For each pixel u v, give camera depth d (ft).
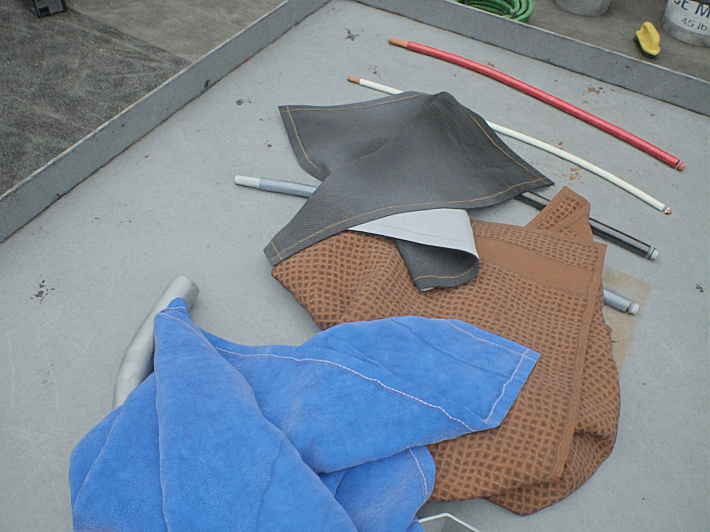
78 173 1.907
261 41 2.453
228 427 1.266
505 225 1.847
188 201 1.900
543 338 1.528
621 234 1.836
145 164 2.002
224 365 1.398
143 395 1.330
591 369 1.461
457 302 1.594
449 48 2.549
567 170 2.074
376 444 1.265
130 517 1.158
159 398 1.296
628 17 8.419
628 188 2.005
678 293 1.744
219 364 1.392
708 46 7.998
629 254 1.834
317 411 1.305
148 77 6.974
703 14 7.714
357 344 1.405
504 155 2.096
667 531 1.308
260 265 1.745
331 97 2.286
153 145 2.066
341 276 1.609
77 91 6.749
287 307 1.654
